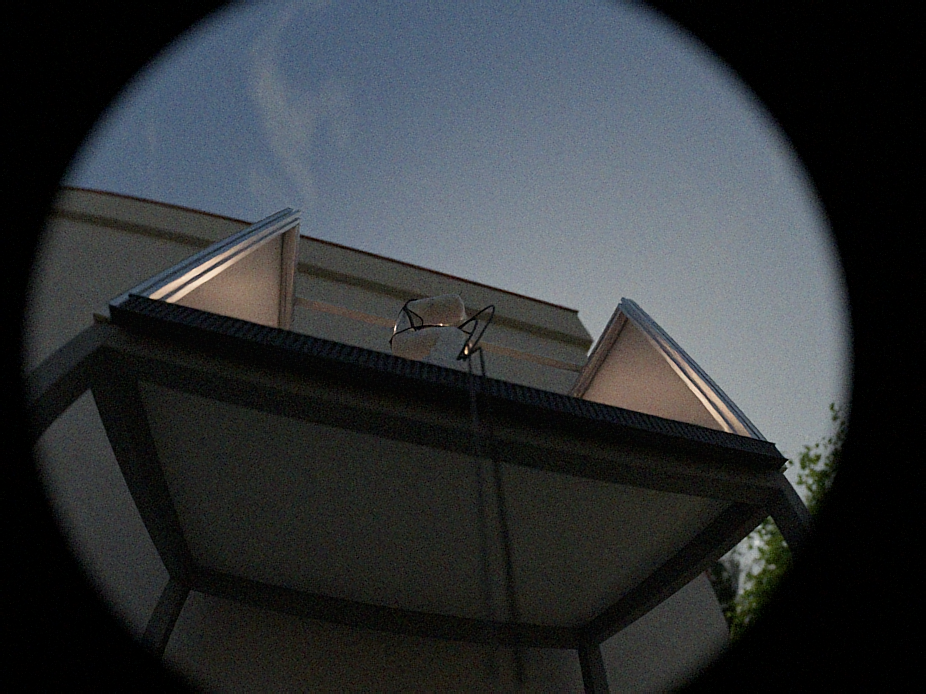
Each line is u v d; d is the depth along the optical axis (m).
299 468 0.609
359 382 0.485
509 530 0.686
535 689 0.922
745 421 0.695
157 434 0.584
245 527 0.725
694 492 0.542
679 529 0.681
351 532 0.710
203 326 0.454
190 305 0.718
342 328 2.273
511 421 0.518
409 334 0.813
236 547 0.776
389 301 2.784
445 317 0.966
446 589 0.832
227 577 0.851
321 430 0.558
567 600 0.857
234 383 0.452
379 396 0.491
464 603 0.874
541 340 2.946
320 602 0.868
